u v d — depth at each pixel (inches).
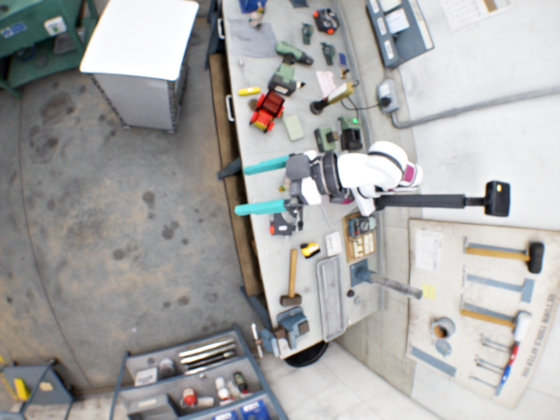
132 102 39.13
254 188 36.81
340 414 44.96
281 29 37.37
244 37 34.41
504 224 24.54
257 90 35.17
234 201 61.85
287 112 38.72
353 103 44.88
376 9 32.21
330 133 38.08
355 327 63.13
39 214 44.54
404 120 37.33
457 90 26.82
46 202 45.58
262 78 36.40
